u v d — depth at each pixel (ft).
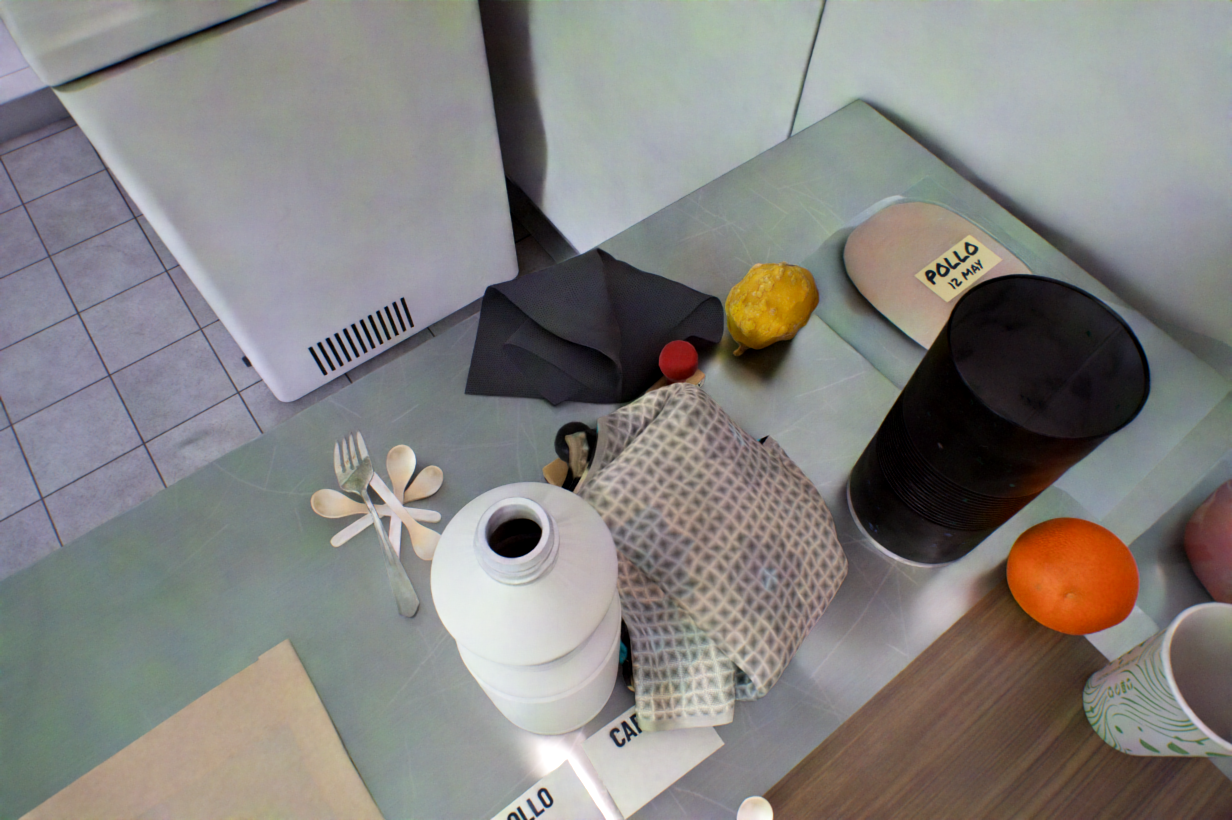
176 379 5.465
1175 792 1.594
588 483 1.654
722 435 1.722
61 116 6.706
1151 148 2.001
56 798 1.557
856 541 1.851
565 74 4.353
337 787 1.576
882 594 1.789
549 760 1.610
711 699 1.586
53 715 1.640
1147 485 1.932
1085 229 2.271
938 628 1.753
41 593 1.765
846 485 1.921
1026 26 2.099
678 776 1.595
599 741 1.625
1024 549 1.680
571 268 2.154
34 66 2.948
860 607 1.774
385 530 1.849
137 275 5.908
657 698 1.593
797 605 1.652
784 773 1.604
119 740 1.618
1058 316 1.467
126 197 6.293
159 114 3.345
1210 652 1.531
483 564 0.973
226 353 5.575
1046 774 1.607
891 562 1.827
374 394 2.030
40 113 6.591
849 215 2.357
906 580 1.806
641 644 1.599
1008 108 2.268
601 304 2.116
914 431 1.503
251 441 1.960
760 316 1.962
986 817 1.567
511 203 6.148
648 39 3.538
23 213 6.196
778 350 2.114
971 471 1.424
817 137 2.520
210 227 3.892
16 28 2.945
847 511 1.888
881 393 2.052
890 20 2.438
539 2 4.167
